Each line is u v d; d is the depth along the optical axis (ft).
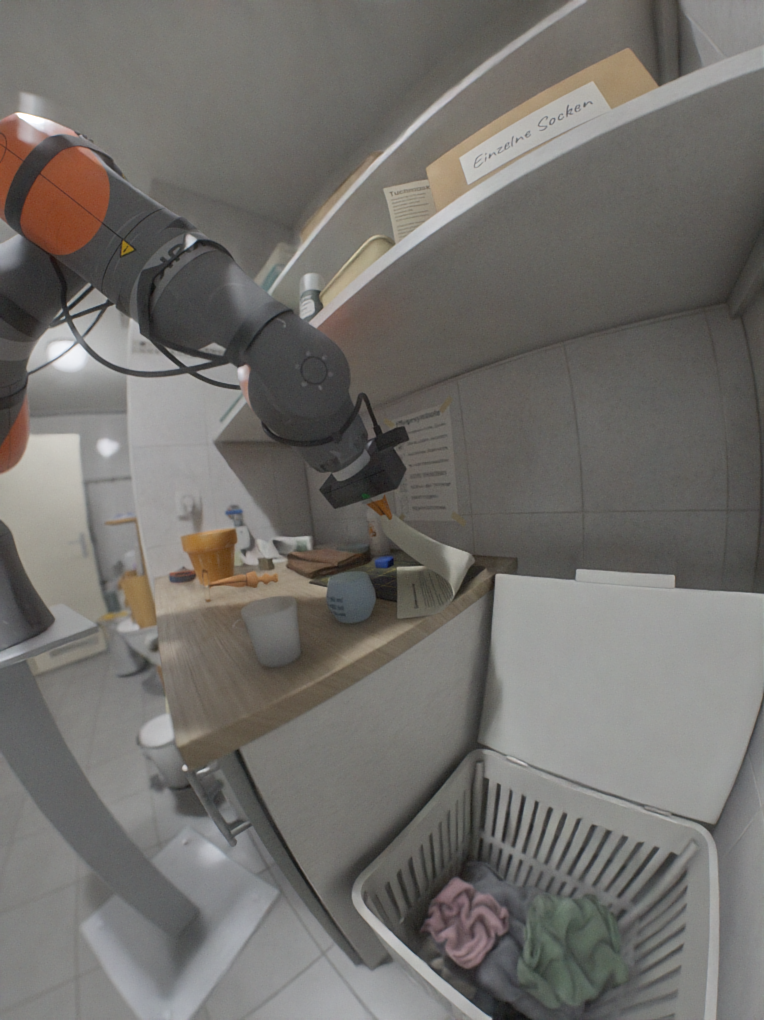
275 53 0.922
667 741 0.834
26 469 4.719
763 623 0.641
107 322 4.084
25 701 0.868
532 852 1.226
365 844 0.945
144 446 2.448
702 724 0.746
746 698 0.641
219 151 1.815
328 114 1.649
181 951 0.923
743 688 0.658
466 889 1.068
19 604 0.917
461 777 1.353
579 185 0.457
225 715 0.637
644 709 0.935
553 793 1.144
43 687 4.254
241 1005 0.667
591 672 1.136
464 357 1.700
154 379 2.439
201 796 0.788
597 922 0.669
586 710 1.123
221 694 0.729
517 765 1.311
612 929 0.631
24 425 0.947
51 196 0.317
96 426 7.636
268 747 0.680
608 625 1.108
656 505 1.266
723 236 0.447
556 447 1.634
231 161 1.991
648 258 0.666
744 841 0.424
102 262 0.532
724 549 1.022
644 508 1.317
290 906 1.473
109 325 4.192
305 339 0.841
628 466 1.345
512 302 1.090
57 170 0.282
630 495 1.364
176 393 2.626
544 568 1.824
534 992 0.465
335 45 0.932
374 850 0.986
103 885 1.242
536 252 0.759
